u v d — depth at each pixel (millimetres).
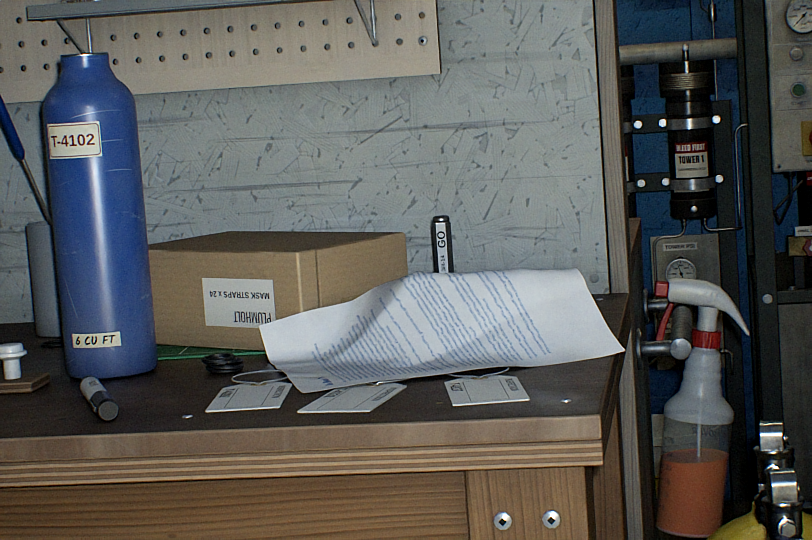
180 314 1800
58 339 1936
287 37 1988
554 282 1632
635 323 2182
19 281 2090
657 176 4210
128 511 1461
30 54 2030
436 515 1426
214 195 2046
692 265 4177
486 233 2009
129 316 1655
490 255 2011
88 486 1463
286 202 2036
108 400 1456
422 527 1428
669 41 4495
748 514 1958
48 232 1936
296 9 1983
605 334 1617
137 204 1660
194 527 1455
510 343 1608
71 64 1643
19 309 2094
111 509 1463
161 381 1631
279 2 1914
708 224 4534
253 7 1989
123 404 1531
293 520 1442
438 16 1988
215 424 1419
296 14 1983
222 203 2046
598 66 1971
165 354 1766
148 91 2017
